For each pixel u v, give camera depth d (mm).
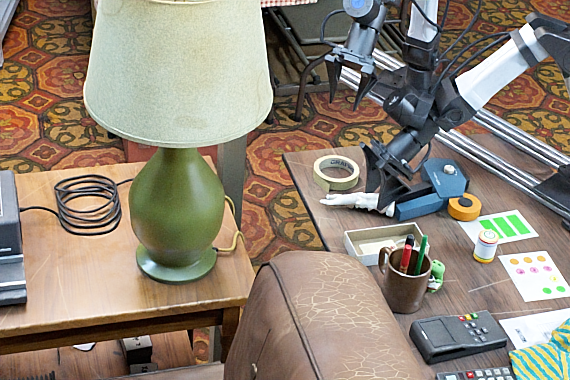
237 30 1419
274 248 2962
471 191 2030
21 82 3626
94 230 1853
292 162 2060
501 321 1712
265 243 2978
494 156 2092
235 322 1821
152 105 1431
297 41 4048
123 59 1417
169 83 1412
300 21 4052
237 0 1398
